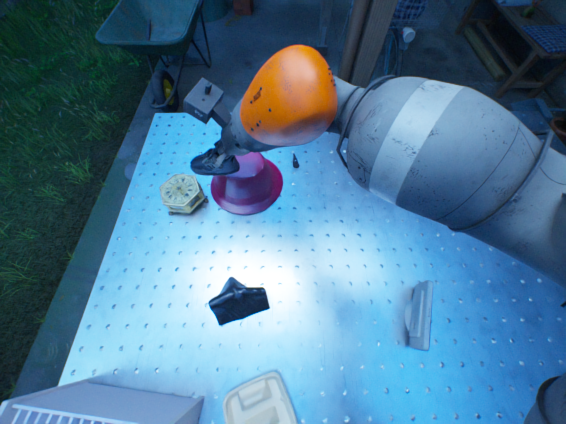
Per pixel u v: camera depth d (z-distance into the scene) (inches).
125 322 23.94
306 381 21.74
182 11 76.43
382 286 25.80
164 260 26.98
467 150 7.41
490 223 8.82
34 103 81.06
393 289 25.66
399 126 8.35
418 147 8.04
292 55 10.75
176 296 25.16
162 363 22.32
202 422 20.33
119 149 70.64
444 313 24.56
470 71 90.34
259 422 19.45
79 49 96.83
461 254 27.58
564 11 79.17
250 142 15.54
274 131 12.91
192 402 19.95
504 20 100.55
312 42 99.17
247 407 20.30
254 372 22.04
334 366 22.31
